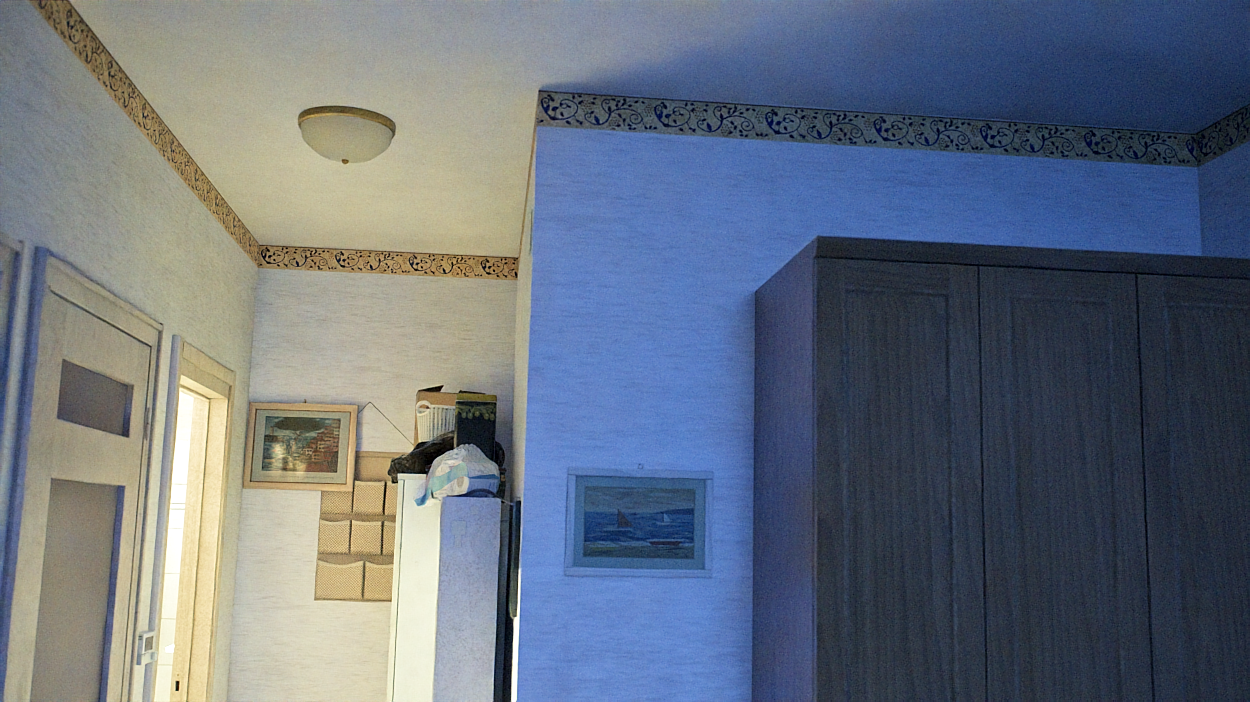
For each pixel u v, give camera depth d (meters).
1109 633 2.441
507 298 4.902
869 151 3.149
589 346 2.984
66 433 2.681
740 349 3.029
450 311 4.866
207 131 3.457
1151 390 2.523
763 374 2.910
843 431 2.431
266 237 4.702
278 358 4.757
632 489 2.940
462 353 4.847
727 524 2.960
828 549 2.392
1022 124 3.212
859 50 2.777
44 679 2.658
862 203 3.126
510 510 4.415
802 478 2.509
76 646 2.859
